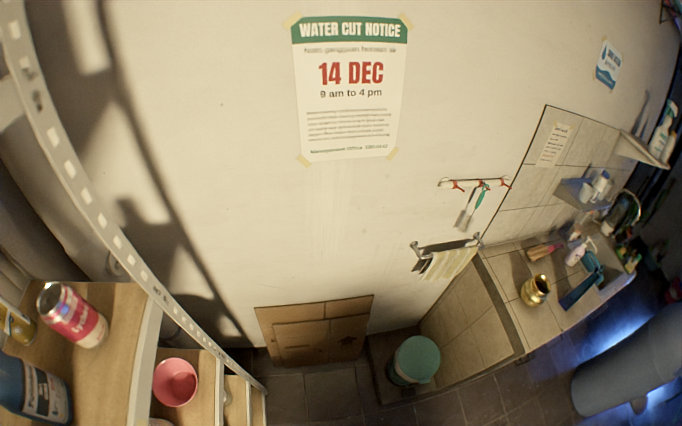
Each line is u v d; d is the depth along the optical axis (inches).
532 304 24.73
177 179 21.48
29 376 6.38
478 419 38.80
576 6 9.34
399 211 27.15
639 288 46.49
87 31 11.00
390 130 20.07
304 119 18.89
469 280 35.83
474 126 19.98
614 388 20.69
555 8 10.39
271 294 37.10
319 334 45.00
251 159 21.01
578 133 19.74
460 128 20.14
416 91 17.66
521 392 40.25
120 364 10.80
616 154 22.08
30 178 12.67
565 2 9.55
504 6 11.71
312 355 50.18
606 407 21.29
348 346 49.28
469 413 40.43
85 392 9.15
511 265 31.36
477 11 12.50
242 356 55.29
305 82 16.80
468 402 42.41
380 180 23.87
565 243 32.90
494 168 23.74
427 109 18.80
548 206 29.45
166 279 32.49
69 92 13.72
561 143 20.88
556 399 35.16
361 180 23.68
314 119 18.96
